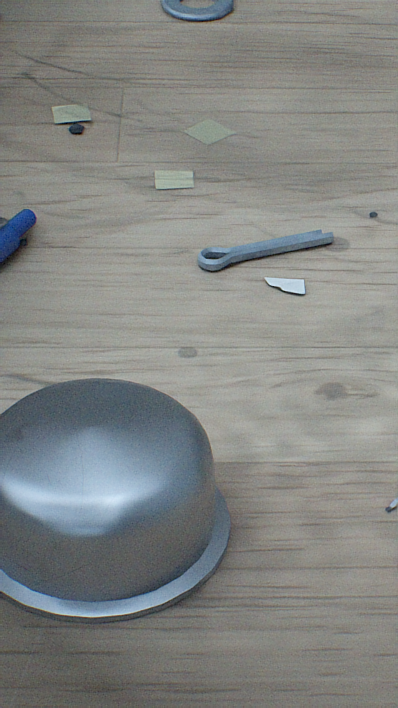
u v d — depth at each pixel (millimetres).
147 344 470
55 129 555
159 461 392
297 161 547
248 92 579
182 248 507
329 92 582
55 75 582
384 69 597
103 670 379
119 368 462
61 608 389
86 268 496
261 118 567
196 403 452
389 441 445
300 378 463
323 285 496
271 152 551
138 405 406
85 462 389
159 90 577
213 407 451
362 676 382
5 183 529
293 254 507
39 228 511
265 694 376
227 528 413
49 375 458
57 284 489
